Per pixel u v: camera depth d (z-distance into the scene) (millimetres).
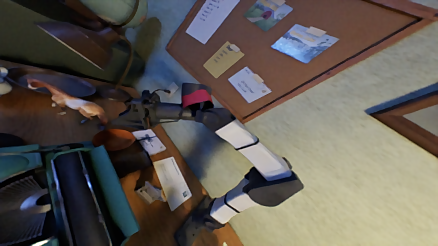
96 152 265
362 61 268
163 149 521
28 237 174
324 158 318
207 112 218
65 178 208
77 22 485
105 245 179
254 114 390
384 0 236
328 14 283
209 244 372
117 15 476
